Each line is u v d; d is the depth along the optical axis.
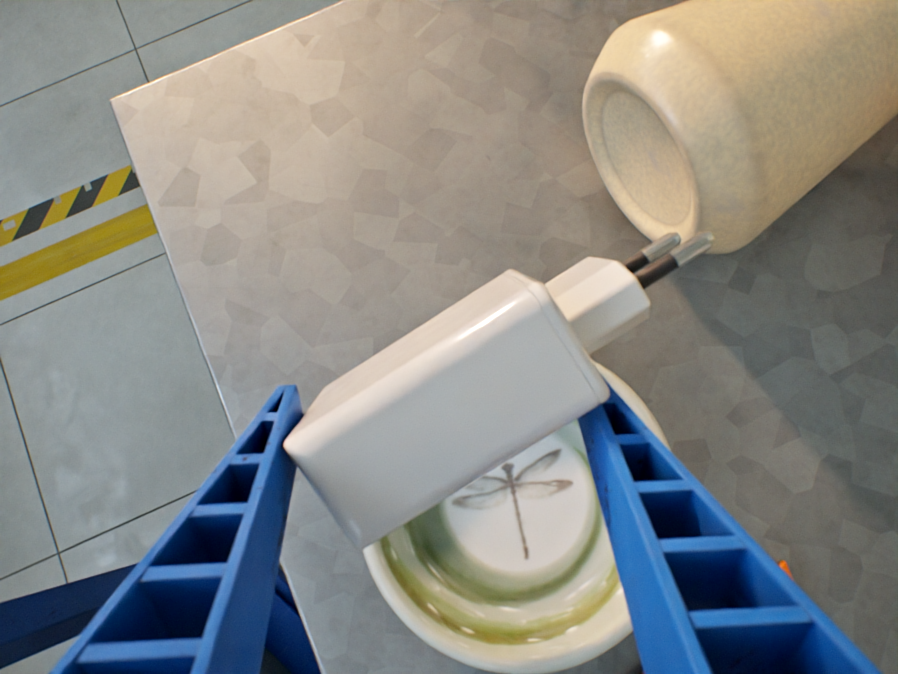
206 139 0.240
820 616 0.084
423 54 0.243
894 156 0.226
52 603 0.473
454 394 0.116
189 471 1.015
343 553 0.208
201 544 0.109
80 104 1.153
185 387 1.042
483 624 0.189
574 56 0.239
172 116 0.242
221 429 1.026
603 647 0.178
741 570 0.097
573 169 0.231
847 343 0.214
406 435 0.117
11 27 1.191
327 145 0.237
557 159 0.232
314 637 0.204
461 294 0.224
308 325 0.224
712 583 0.100
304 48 0.245
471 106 0.237
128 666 0.084
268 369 0.222
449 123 0.236
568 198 0.229
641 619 0.100
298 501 0.212
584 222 0.227
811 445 0.208
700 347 0.216
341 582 0.207
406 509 0.120
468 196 0.231
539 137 0.234
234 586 0.092
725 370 0.214
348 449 0.118
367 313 0.224
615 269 0.125
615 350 0.217
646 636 0.097
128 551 0.995
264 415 0.128
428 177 0.233
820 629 0.083
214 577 0.094
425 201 0.231
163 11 1.183
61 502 1.015
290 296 0.226
